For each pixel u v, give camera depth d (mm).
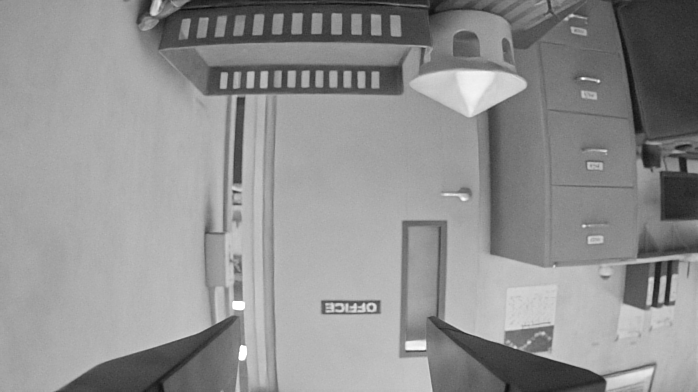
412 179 2027
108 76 439
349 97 2022
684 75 825
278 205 1988
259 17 561
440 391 130
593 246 1625
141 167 562
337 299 1991
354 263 2000
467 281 2028
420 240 2210
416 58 2047
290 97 2006
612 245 1631
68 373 336
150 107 581
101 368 83
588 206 1628
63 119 353
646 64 938
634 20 940
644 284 2051
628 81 1717
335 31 622
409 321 2195
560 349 2240
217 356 121
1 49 238
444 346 130
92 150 419
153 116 596
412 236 2208
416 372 2002
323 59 750
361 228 2007
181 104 721
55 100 334
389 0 532
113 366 86
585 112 1640
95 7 376
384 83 782
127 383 78
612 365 2260
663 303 2018
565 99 1636
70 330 355
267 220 2033
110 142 462
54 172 343
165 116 646
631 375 2251
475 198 2042
